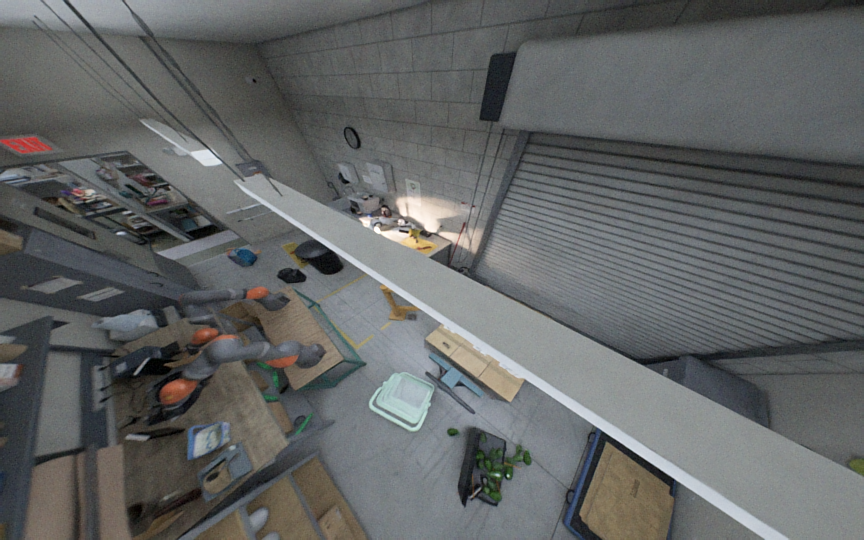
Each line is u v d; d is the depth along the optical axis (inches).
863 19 20.29
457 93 60.05
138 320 71.98
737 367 67.88
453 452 70.79
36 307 63.36
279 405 73.46
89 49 75.67
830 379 52.96
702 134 30.93
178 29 71.23
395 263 15.71
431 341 79.01
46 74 73.57
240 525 38.35
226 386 59.01
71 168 114.85
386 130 87.77
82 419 48.81
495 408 80.07
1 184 79.91
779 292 46.59
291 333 75.65
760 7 28.39
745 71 25.57
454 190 88.66
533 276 94.32
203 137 108.39
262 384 77.61
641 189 48.33
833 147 25.62
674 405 8.74
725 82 26.88
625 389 9.21
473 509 61.38
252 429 51.64
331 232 19.02
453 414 78.80
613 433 8.88
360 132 99.11
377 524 59.52
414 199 111.50
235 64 100.04
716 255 48.63
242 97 108.49
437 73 59.47
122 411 54.81
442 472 67.23
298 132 134.82
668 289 61.13
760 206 39.35
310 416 71.33
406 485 65.17
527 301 111.44
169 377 58.68
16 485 30.11
